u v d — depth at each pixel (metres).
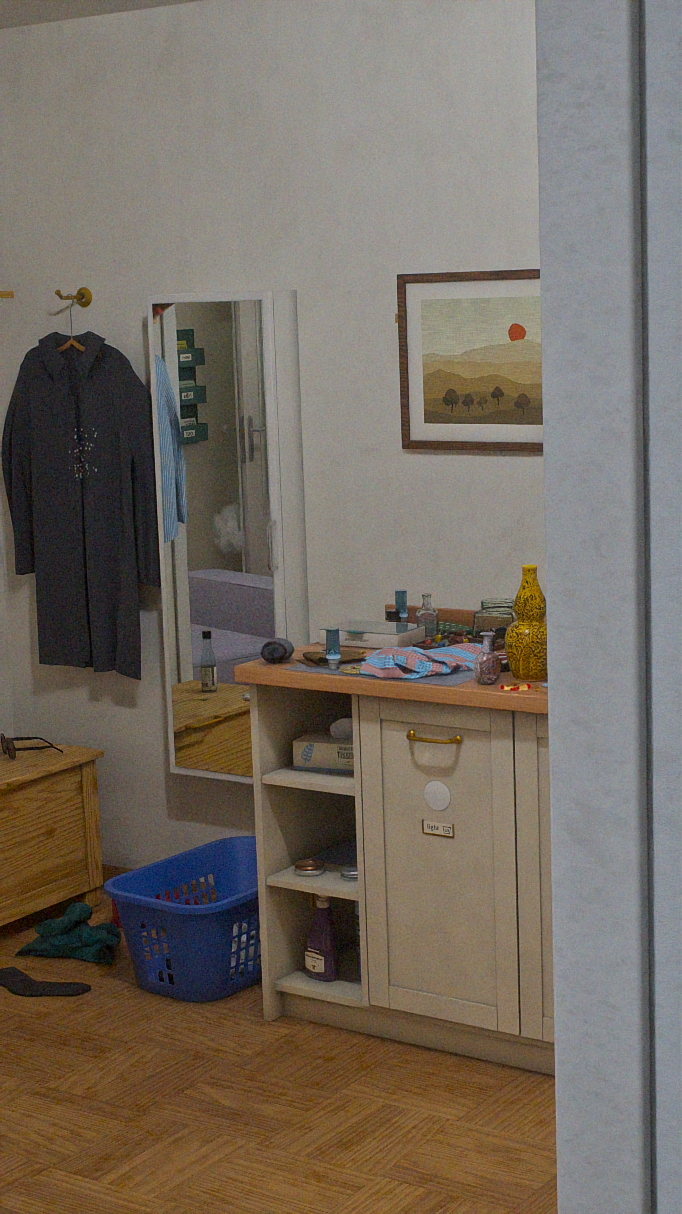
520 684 4.222
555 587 1.246
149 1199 3.824
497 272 4.761
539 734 4.176
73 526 5.602
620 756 1.238
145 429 5.410
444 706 4.302
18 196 5.629
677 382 1.195
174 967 4.860
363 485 5.107
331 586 5.215
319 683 4.436
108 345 5.445
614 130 1.176
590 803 1.256
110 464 5.523
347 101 4.956
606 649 1.232
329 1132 4.097
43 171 5.562
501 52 4.691
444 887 4.383
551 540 1.243
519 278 4.731
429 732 4.342
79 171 5.487
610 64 1.171
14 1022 4.781
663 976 1.263
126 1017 4.788
